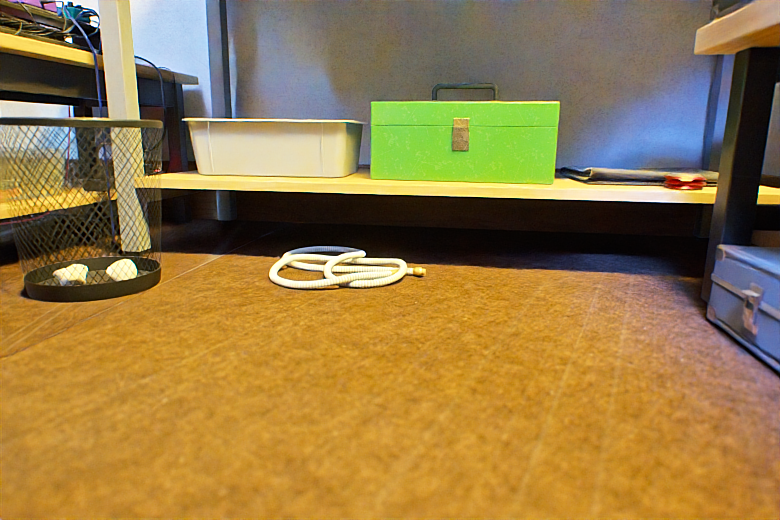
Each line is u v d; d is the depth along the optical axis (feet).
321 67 5.332
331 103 5.393
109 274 3.226
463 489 1.412
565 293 3.209
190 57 5.502
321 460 1.530
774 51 2.581
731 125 2.738
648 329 2.619
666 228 5.148
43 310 2.783
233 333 2.496
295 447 1.592
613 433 1.690
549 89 5.070
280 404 1.844
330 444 1.610
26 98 4.770
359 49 5.243
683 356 2.298
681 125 4.970
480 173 3.793
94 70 4.162
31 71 3.572
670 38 4.833
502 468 1.504
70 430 1.667
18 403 1.828
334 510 1.326
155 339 2.411
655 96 4.951
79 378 2.020
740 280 2.419
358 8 5.165
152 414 1.768
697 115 4.933
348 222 5.592
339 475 1.463
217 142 4.040
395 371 2.115
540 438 1.656
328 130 3.920
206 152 4.074
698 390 1.987
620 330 2.600
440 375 2.085
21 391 1.913
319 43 5.286
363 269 3.600
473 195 3.545
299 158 4.009
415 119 3.795
